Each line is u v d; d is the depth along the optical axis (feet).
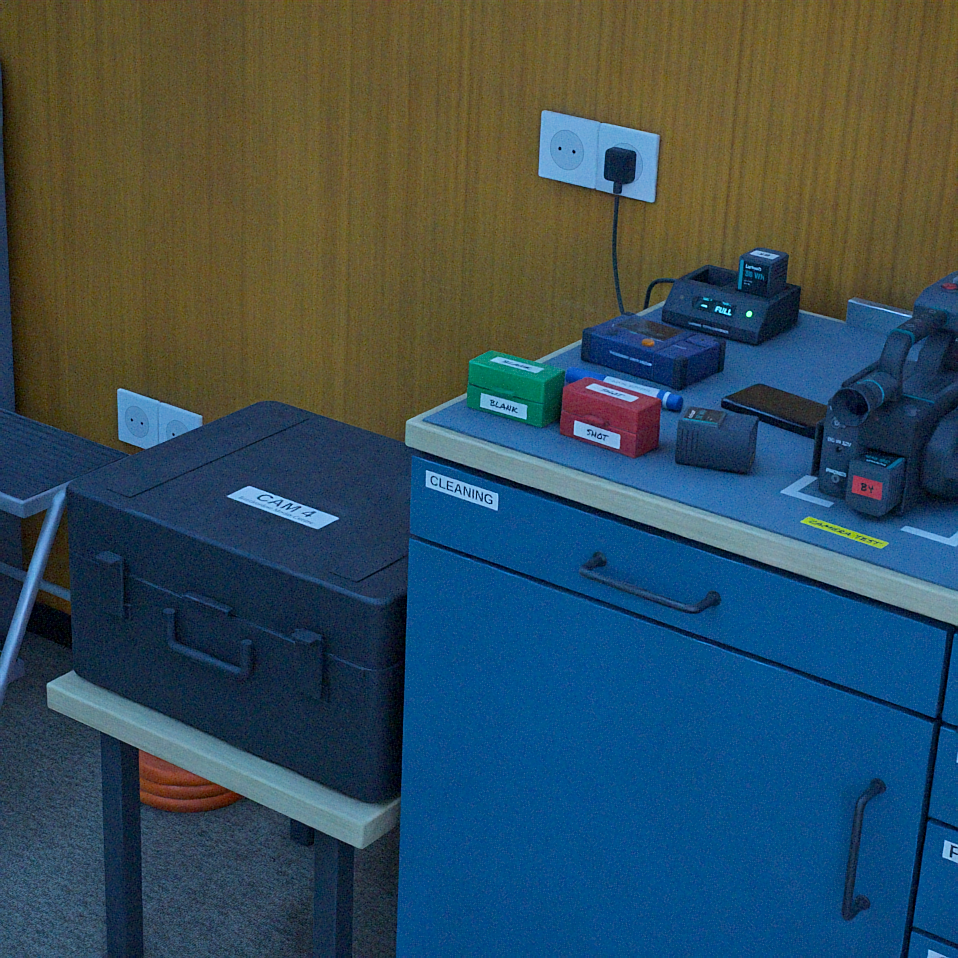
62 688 8.919
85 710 8.852
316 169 9.900
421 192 9.585
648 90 8.747
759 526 6.695
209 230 10.410
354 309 10.022
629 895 7.440
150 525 8.428
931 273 8.261
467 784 7.732
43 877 9.986
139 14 10.251
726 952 7.263
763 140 8.510
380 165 9.674
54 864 10.084
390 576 8.047
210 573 8.310
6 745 11.017
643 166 8.835
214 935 9.637
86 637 8.864
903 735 6.590
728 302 8.196
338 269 10.005
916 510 6.842
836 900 6.928
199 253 10.495
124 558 8.577
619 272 9.097
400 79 9.463
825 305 8.571
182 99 10.255
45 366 11.403
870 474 6.689
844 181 8.358
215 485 8.721
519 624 7.360
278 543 8.262
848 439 6.810
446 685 7.646
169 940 9.590
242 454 9.013
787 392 7.613
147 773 10.493
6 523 11.728
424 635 7.635
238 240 10.319
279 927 9.710
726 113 8.570
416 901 8.070
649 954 7.468
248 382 10.566
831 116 8.307
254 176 10.135
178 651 8.482
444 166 9.467
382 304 9.913
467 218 9.479
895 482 6.701
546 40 8.960
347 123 9.712
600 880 7.497
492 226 9.413
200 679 8.530
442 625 7.570
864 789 6.734
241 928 9.692
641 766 7.234
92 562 8.691
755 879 7.095
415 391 9.956
